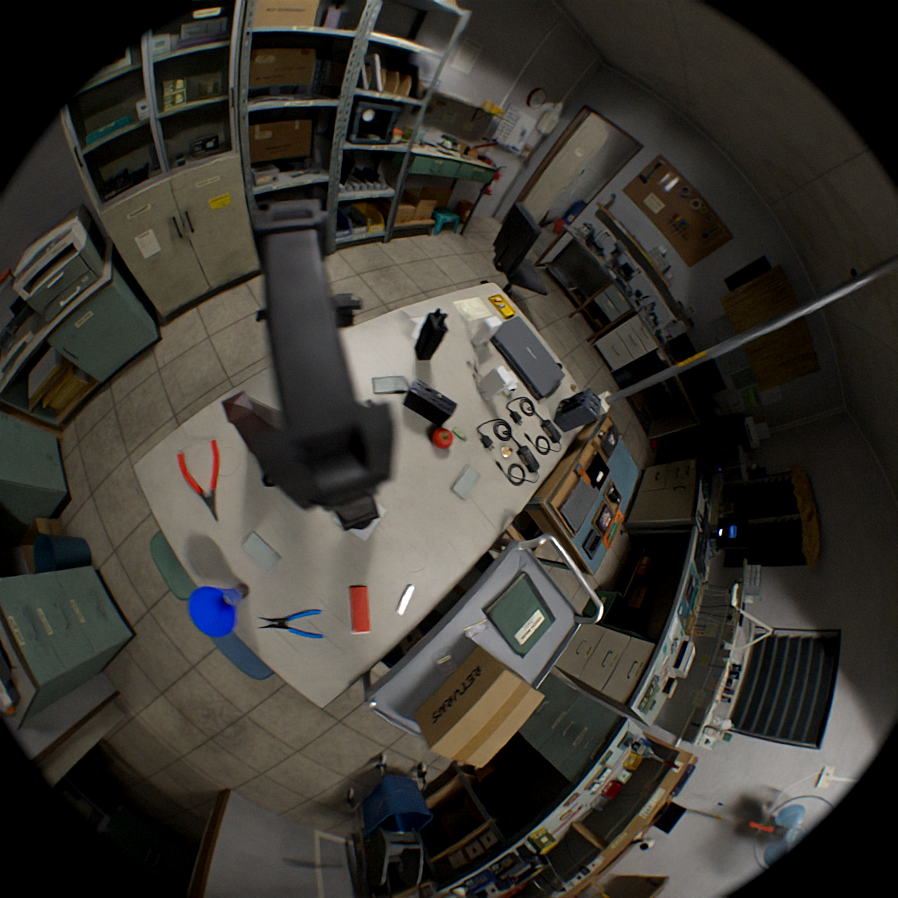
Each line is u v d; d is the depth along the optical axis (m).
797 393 1.172
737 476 1.779
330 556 0.493
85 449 0.544
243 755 0.521
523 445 0.787
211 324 1.046
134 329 0.632
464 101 0.755
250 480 0.457
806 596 0.510
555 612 0.646
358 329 0.648
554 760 0.702
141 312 0.647
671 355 2.050
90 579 0.372
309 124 0.569
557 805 0.435
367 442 0.139
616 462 0.923
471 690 0.410
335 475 0.175
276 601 0.419
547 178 2.006
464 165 1.267
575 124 1.161
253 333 1.160
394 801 0.540
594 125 1.147
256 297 1.200
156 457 0.359
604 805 0.437
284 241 0.130
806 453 1.043
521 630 0.565
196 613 0.256
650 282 1.983
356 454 0.183
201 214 0.562
